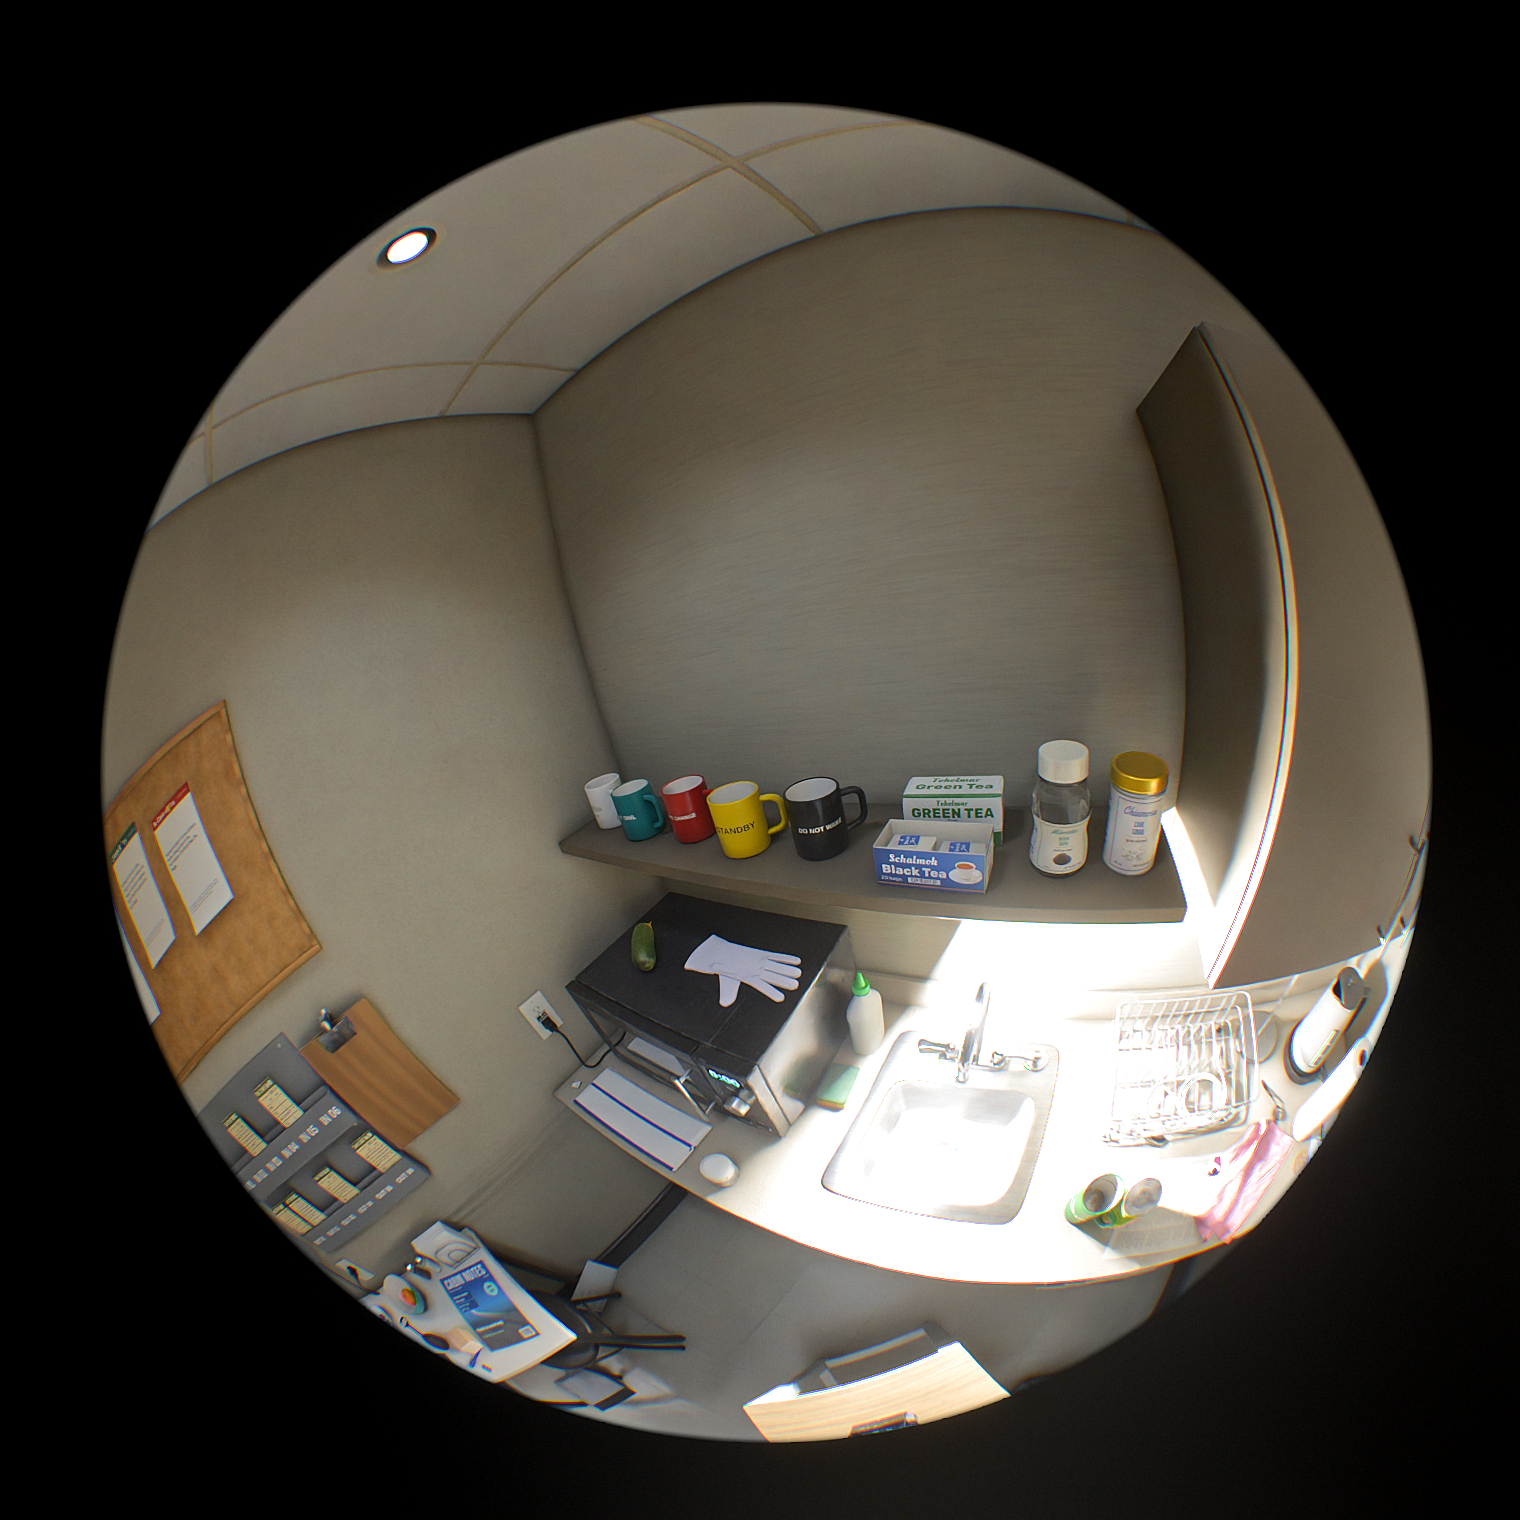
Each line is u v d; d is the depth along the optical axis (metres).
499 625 0.800
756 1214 0.507
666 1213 1.032
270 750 0.385
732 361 0.525
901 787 0.732
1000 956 0.758
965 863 0.480
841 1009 0.839
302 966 0.395
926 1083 0.718
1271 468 0.079
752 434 0.583
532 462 0.795
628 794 0.814
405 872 0.628
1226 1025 0.430
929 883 0.518
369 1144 0.358
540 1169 0.724
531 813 0.883
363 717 0.559
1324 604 0.090
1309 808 0.149
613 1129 0.717
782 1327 0.515
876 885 0.561
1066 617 0.487
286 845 0.410
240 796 0.320
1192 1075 0.399
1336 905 0.121
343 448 0.376
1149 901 0.358
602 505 0.784
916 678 0.643
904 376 0.432
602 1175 0.882
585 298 0.387
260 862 0.350
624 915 1.091
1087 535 0.420
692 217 0.232
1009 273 0.236
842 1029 0.850
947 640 0.594
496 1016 0.751
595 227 0.199
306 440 0.275
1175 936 0.531
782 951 0.824
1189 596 0.342
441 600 0.677
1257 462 0.093
